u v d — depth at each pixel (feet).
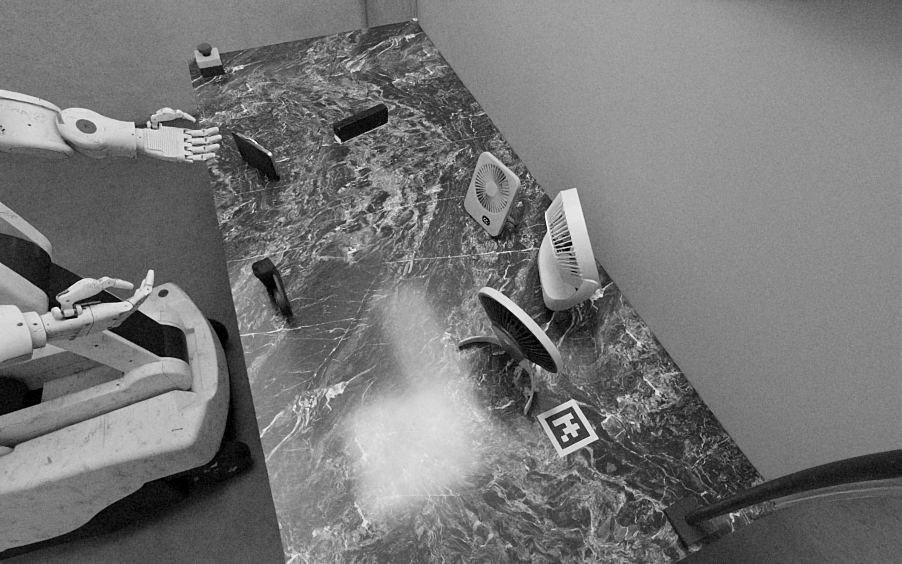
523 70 3.871
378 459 2.760
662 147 2.735
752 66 2.114
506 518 2.602
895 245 1.871
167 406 4.046
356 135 4.438
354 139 4.439
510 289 3.504
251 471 4.939
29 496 3.802
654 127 2.745
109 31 7.103
